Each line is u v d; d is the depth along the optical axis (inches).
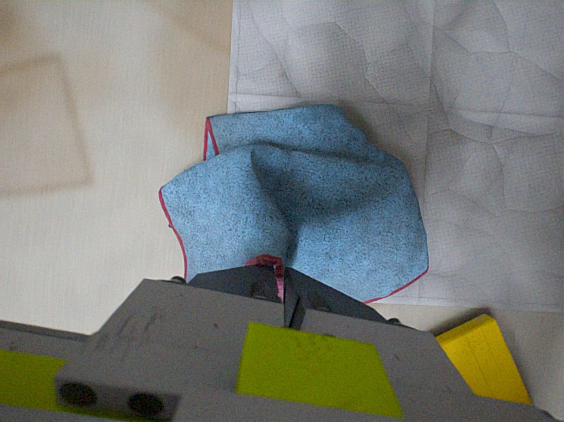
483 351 8.17
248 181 6.13
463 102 8.74
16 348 2.20
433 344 2.95
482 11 8.71
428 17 8.66
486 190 8.81
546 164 8.86
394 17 8.63
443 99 8.72
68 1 8.33
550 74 8.82
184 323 2.39
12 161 8.35
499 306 8.89
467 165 8.78
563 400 9.04
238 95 8.51
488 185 8.81
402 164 7.23
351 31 8.59
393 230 7.42
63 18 8.33
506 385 8.21
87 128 8.40
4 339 2.24
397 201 7.22
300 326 3.13
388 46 8.63
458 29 8.70
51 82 8.35
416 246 7.71
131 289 8.52
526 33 8.77
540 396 9.01
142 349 2.02
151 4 8.41
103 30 8.37
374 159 7.91
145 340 2.09
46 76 8.34
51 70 8.34
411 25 8.65
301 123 7.77
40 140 8.36
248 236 6.17
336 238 7.10
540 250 8.90
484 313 8.90
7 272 8.39
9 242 8.38
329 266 7.28
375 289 7.76
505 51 8.76
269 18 8.50
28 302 8.43
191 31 8.46
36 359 2.10
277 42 8.52
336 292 4.29
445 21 8.68
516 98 8.80
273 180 7.23
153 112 8.46
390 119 8.67
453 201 8.78
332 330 2.77
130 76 8.42
